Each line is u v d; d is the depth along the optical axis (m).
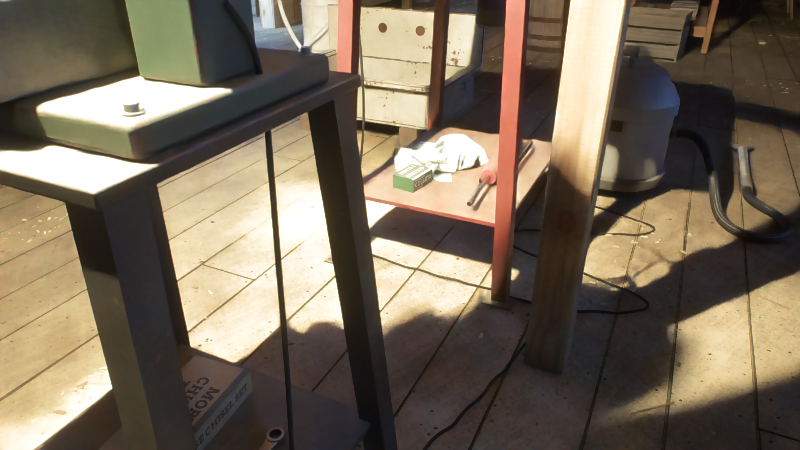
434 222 1.966
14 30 0.474
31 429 1.172
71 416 1.202
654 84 1.939
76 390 1.267
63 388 1.277
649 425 1.188
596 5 0.974
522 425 1.188
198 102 0.495
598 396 1.259
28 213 2.020
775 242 1.829
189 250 1.798
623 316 1.510
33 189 0.438
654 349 1.395
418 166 1.723
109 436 0.928
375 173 1.779
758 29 5.257
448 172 1.770
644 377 1.311
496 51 4.405
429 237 1.875
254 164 2.415
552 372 1.325
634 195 2.113
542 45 4.319
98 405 0.986
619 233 1.885
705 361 1.358
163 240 1.012
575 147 1.087
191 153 0.483
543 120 2.940
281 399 0.999
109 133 0.451
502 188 1.429
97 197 0.411
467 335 1.439
